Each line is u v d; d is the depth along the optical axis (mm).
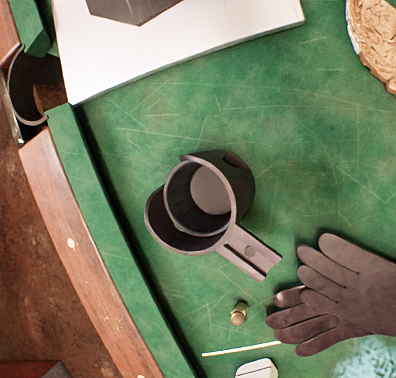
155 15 342
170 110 375
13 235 1676
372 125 298
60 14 395
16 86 431
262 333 382
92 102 414
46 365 1723
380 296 298
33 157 419
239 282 381
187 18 333
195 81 358
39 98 465
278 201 348
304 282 327
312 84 313
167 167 389
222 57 342
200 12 326
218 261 386
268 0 298
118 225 387
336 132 313
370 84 291
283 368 380
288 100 325
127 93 392
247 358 396
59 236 425
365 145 304
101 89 389
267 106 334
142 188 407
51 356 1777
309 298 328
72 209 406
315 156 325
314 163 327
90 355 1621
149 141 392
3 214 1680
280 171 342
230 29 319
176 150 381
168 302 425
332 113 311
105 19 370
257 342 387
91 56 386
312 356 362
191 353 428
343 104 305
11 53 411
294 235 347
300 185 336
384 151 297
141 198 410
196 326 416
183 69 361
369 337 332
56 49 424
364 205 314
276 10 298
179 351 388
